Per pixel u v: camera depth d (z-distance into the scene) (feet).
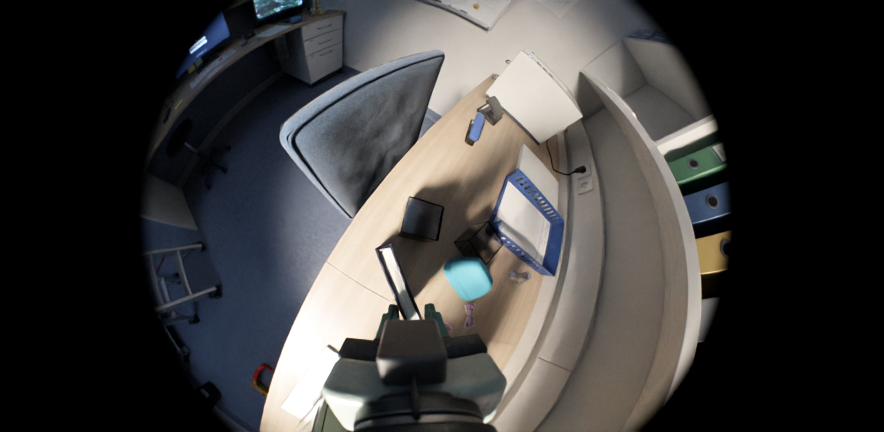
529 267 1.639
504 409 0.776
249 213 2.281
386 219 1.198
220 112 1.443
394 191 1.266
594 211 1.372
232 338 1.212
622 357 0.390
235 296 1.667
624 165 1.173
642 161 0.694
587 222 1.415
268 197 2.572
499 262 1.490
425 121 4.600
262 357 1.518
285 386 0.495
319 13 1.306
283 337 2.014
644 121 0.812
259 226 2.369
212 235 1.594
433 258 1.266
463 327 1.219
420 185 1.358
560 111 1.592
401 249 1.192
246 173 2.328
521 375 1.069
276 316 2.098
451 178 1.487
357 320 0.951
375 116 0.852
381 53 3.040
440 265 1.273
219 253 1.652
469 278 1.105
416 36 2.370
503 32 1.671
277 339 1.921
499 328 1.341
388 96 0.796
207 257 1.389
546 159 2.349
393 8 1.696
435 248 1.289
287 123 0.397
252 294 1.942
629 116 0.543
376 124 0.933
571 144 2.277
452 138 1.609
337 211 3.212
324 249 2.943
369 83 0.604
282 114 2.920
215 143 1.722
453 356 0.235
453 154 1.561
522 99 1.799
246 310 1.736
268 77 2.424
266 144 2.657
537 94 1.600
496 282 1.432
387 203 1.226
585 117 2.192
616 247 1.013
